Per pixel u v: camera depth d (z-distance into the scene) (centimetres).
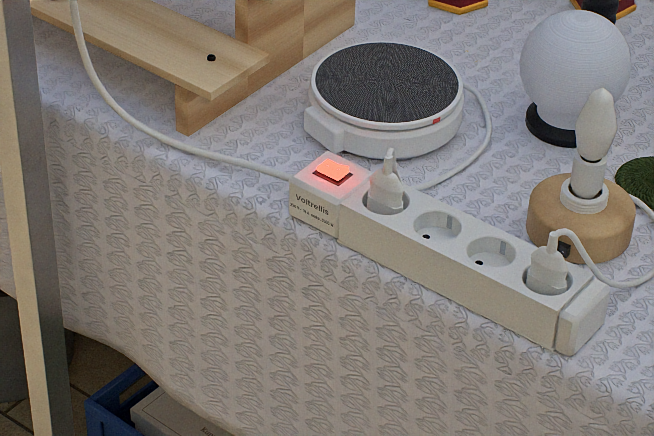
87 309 159.6
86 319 160.9
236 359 146.0
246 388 147.3
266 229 133.3
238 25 141.7
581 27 135.7
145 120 142.4
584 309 117.5
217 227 137.7
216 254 139.8
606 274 127.2
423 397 131.3
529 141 141.7
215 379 149.6
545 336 119.3
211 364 148.8
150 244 145.6
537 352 120.3
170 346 151.7
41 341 156.3
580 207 127.4
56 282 154.1
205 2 159.2
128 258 149.2
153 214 142.9
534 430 124.5
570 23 136.2
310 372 139.7
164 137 138.5
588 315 117.8
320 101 138.1
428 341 127.3
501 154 140.0
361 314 131.0
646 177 137.2
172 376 154.1
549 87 136.4
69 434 167.4
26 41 135.8
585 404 119.2
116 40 141.8
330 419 141.4
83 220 150.9
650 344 120.8
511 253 123.6
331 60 143.2
